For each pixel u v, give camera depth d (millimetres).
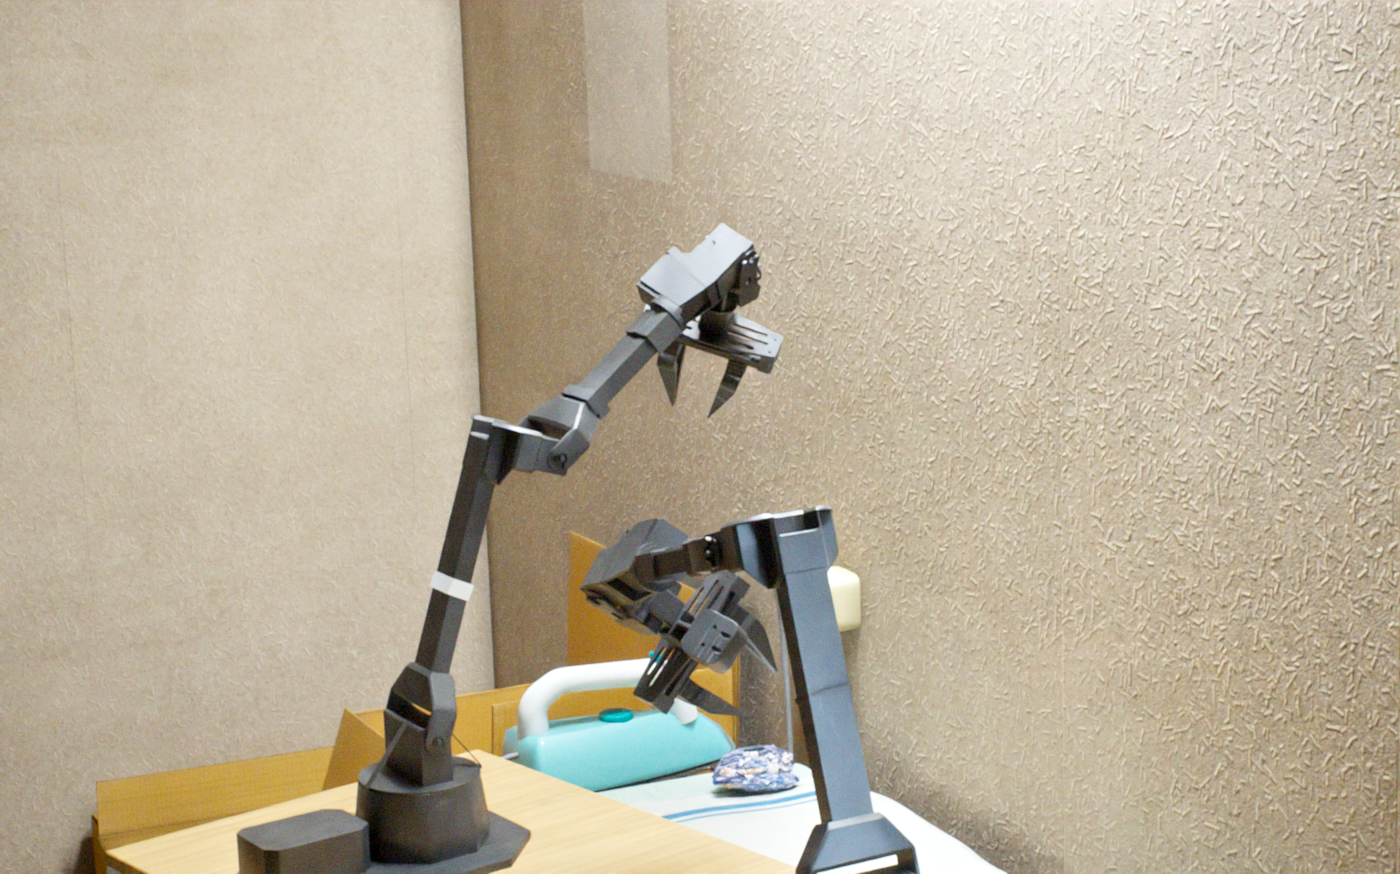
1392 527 2141
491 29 4045
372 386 4219
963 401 2786
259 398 4148
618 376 2674
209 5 4015
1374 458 2153
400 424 4249
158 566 4127
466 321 4265
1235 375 2322
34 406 4008
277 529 4195
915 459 2902
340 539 4240
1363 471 2169
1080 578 2604
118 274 4027
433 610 2634
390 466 4254
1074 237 2545
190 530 4138
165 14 3991
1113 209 2476
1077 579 2610
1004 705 2776
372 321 4202
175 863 2648
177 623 4154
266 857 2521
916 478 2905
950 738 2897
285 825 2587
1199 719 2435
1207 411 2368
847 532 3081
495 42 4035
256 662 4217
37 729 4092
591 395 2652
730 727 3337
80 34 3945
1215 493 2371
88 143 3976
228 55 4039
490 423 2652
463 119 4207
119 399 4059
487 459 2606
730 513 3394
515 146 4002
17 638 4056
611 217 3667
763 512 3297
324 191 4135
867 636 3062
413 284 4219
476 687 4378
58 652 4086
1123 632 2541
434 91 4180
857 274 2984
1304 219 2205
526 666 4224
